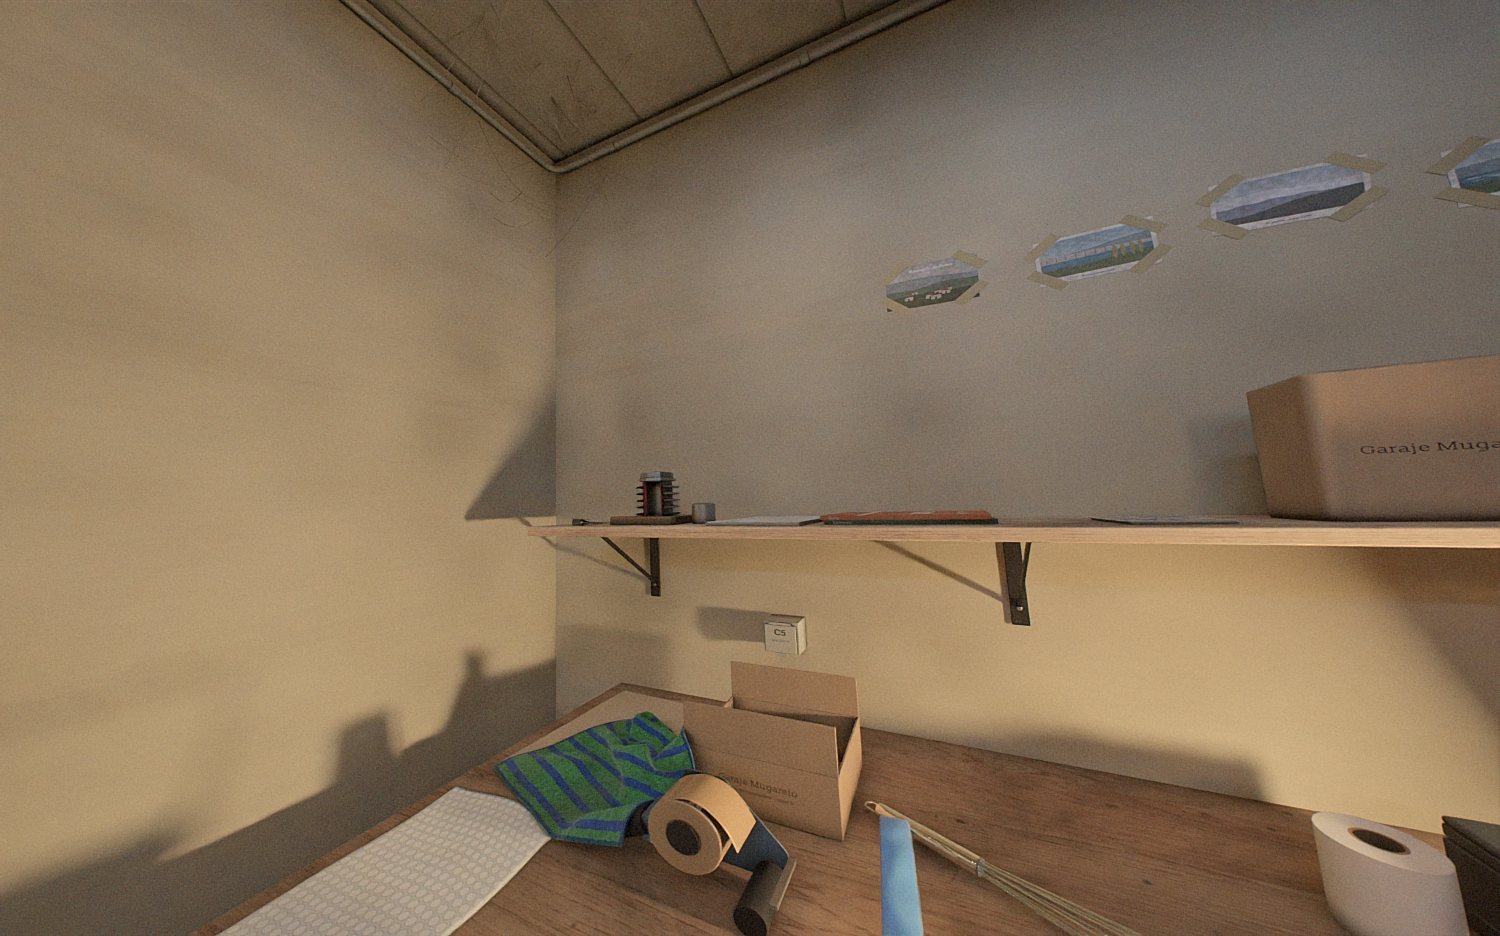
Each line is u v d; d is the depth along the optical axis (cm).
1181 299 62.7
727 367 93.0
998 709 67.7
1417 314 53.2
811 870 46.5
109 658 50.3
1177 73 65.0
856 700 64.9
